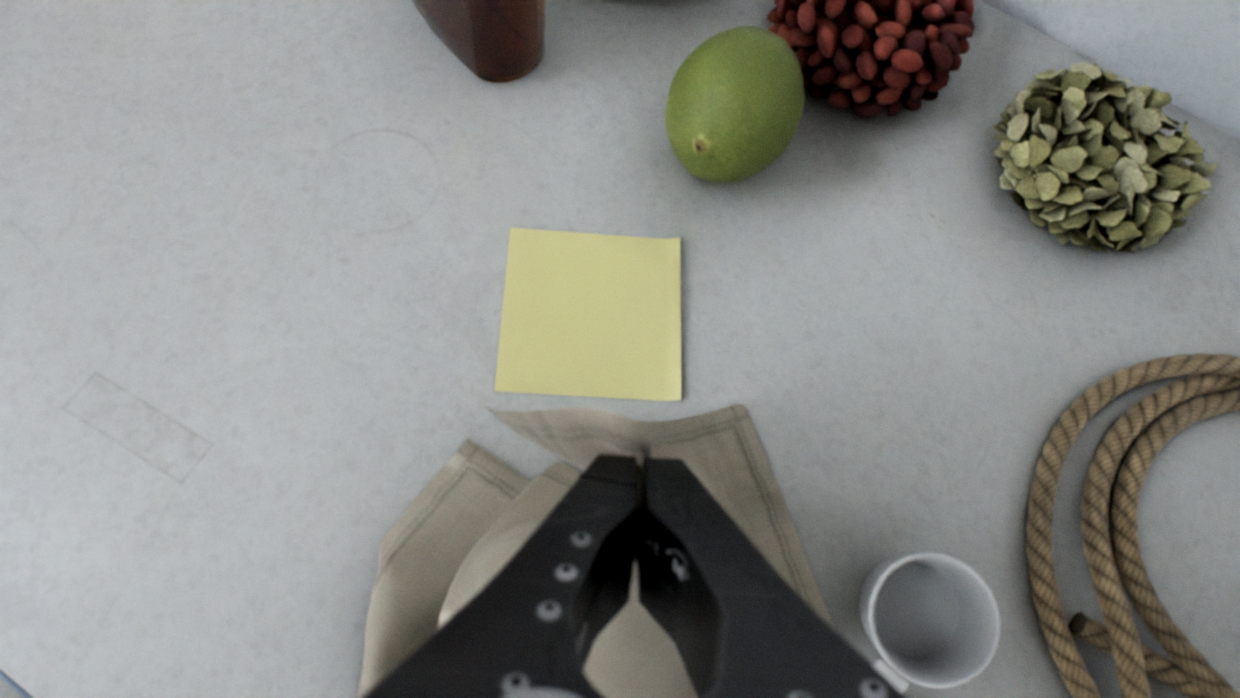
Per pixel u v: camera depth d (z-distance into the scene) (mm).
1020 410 301
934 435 293
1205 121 380
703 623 128
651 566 149
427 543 255
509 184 319
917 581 261
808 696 103
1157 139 329
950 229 333
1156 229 311
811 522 275
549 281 303
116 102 316
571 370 289
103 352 274
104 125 312
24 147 304
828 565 270
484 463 270
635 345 295
